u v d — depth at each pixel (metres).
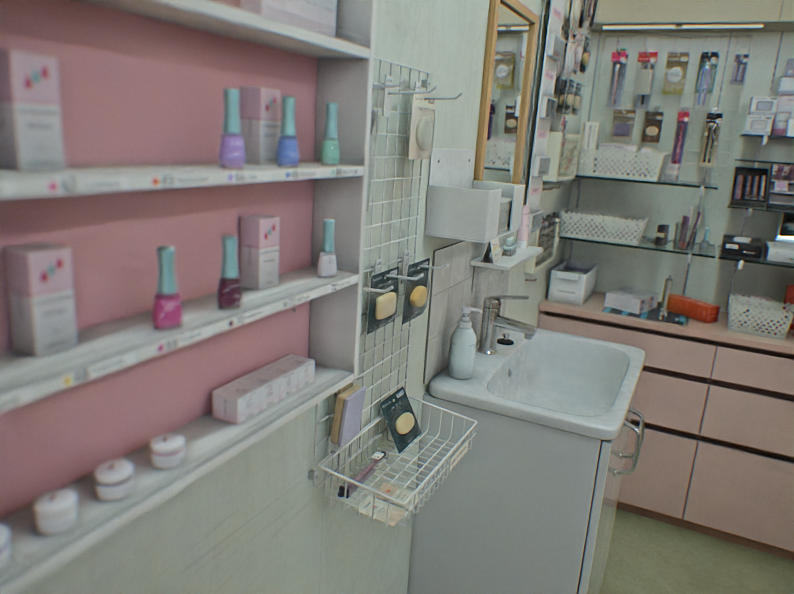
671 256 2.447
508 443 1.342
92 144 0.551
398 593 1.489
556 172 1.973
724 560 2.146
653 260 2.479
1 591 0.455
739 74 2.174
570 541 1.324
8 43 0.473
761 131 2.065
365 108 0.812
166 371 0.677
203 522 0.790
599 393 1.744
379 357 1.176
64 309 0.516
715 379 2.183
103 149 0.562
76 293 0.561
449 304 1.457
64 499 0.523
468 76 1.344
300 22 0.727
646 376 2.241
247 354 0.799
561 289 2.360
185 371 0.703
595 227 2.259
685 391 2.193
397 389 1.252
